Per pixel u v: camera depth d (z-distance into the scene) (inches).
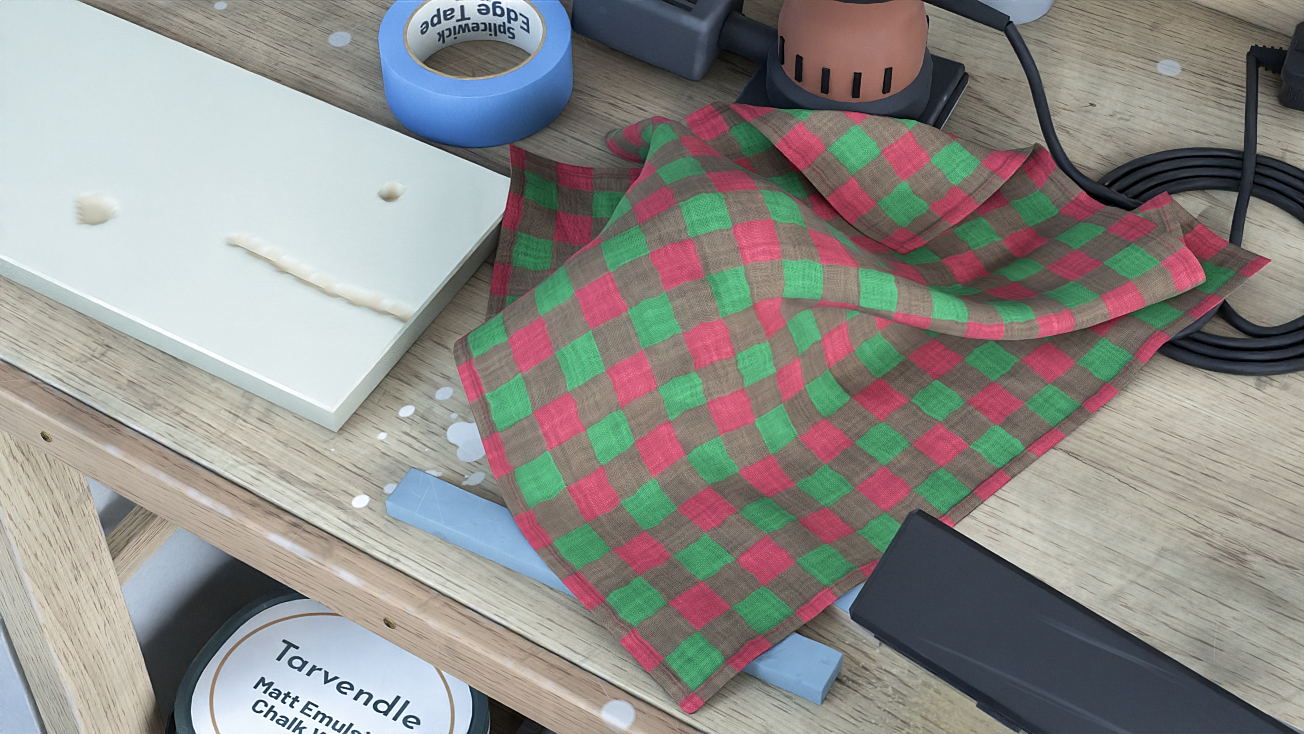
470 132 48.46
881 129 47.17
